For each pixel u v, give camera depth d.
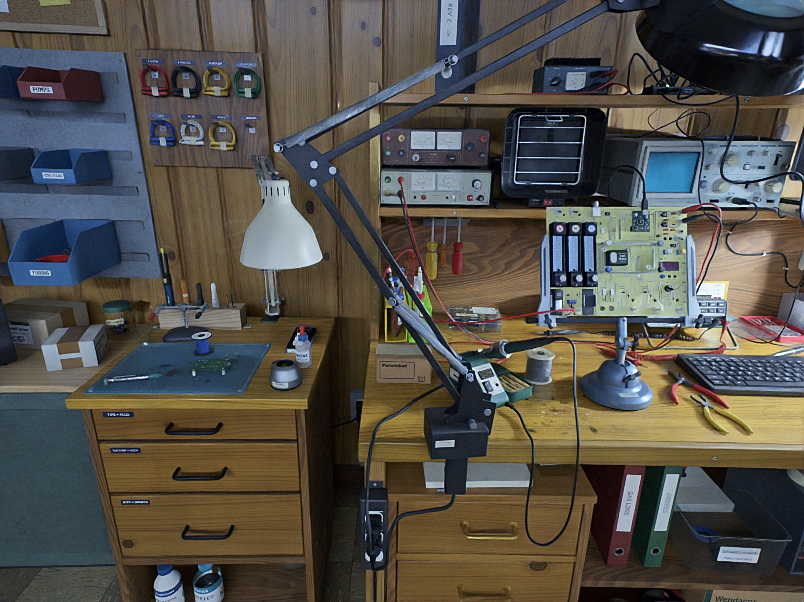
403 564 1.009
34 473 1.325
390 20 1.333
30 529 1.386
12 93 1.265
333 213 0.665
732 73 0.609
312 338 1.251
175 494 1.107
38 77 1.271
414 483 0.975
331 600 1.400
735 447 0.844
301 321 1.390
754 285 1.387
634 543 1.207
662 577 1.141
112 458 1.068
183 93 1.349
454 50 1.015
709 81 0.623
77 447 1.300
